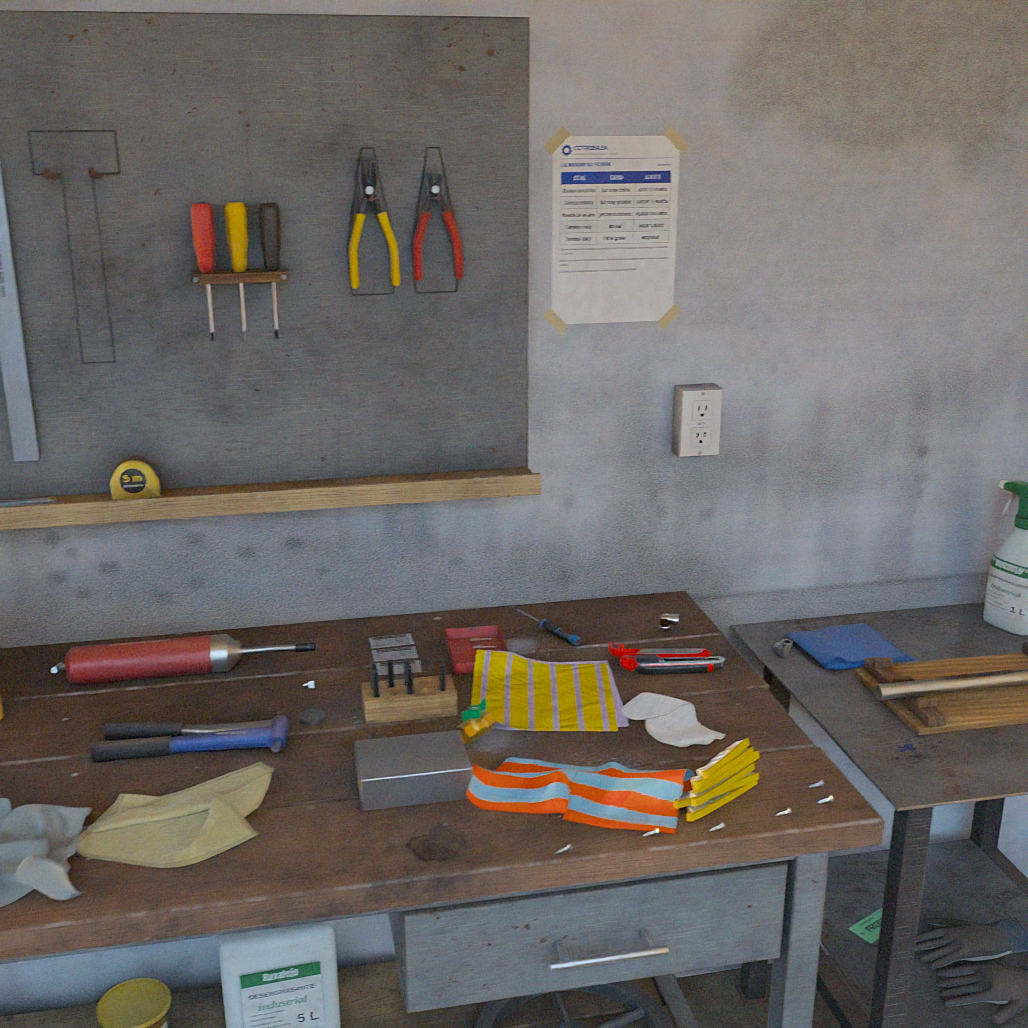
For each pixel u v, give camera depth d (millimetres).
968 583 2304
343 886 1351
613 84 1865
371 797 1487
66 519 1778
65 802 1511
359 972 2198
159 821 1468
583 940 1501
